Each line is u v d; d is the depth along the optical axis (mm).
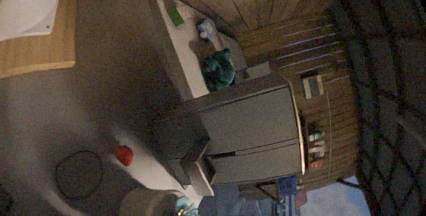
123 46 224
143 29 279
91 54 164
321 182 2044
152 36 304
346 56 1380
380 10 400
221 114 193
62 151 104
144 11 290
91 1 157
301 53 1636
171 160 252
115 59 205
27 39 57
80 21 142
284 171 189
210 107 196
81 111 141
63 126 113
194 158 171
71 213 83
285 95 160
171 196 156
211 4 711
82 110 142
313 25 1444
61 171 95
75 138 125
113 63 201
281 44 1695
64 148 108
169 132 232
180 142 231
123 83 214
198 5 676
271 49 1762
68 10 109
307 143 1778
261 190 2324
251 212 3287
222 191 2217
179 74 404
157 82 291
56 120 106
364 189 1267
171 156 249
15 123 51
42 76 92
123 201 150
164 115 258
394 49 446
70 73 131
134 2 261
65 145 110
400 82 488
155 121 236
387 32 441
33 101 79
